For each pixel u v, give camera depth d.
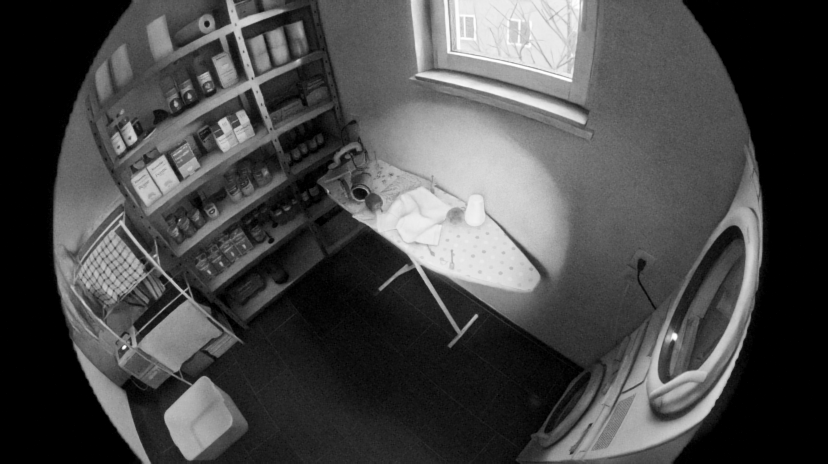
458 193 1.421
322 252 2.209
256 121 1.562
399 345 1.783
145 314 1.337
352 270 2.232
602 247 0.959
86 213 0.974
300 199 1.815
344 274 2.213
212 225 1.469
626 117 0.644
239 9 1.037
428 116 1.247
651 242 0.777
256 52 1.183
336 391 1.598
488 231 1.208
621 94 0.617
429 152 1.393
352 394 1.580
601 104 0.683
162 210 1.154
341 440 1.381
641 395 0.500
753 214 0.227
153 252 1.501
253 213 1.848
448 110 1.143
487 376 1.578
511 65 0.898
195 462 1.146
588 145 0.794
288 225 1.923
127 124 0.877
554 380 1.485
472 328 1.809
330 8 1.204
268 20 1.404
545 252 1.209
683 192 0.603
